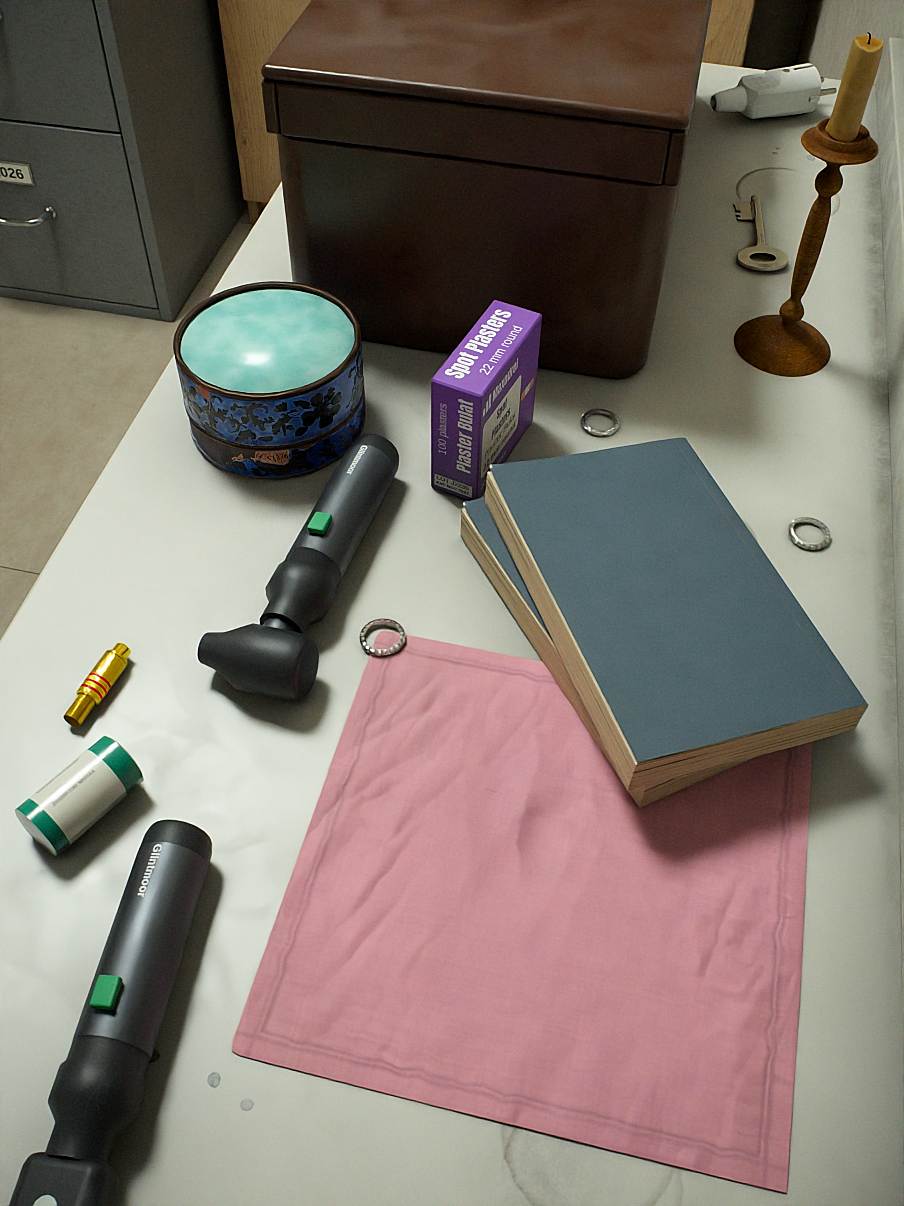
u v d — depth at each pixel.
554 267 0.625
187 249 1.940
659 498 0.556
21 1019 0.432
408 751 0.510
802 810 0.493
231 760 0.507
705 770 0.494
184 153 1.855
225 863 0.475
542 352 0.670
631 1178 0.399
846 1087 0.419
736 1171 0.400
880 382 0.680
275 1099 0.415
